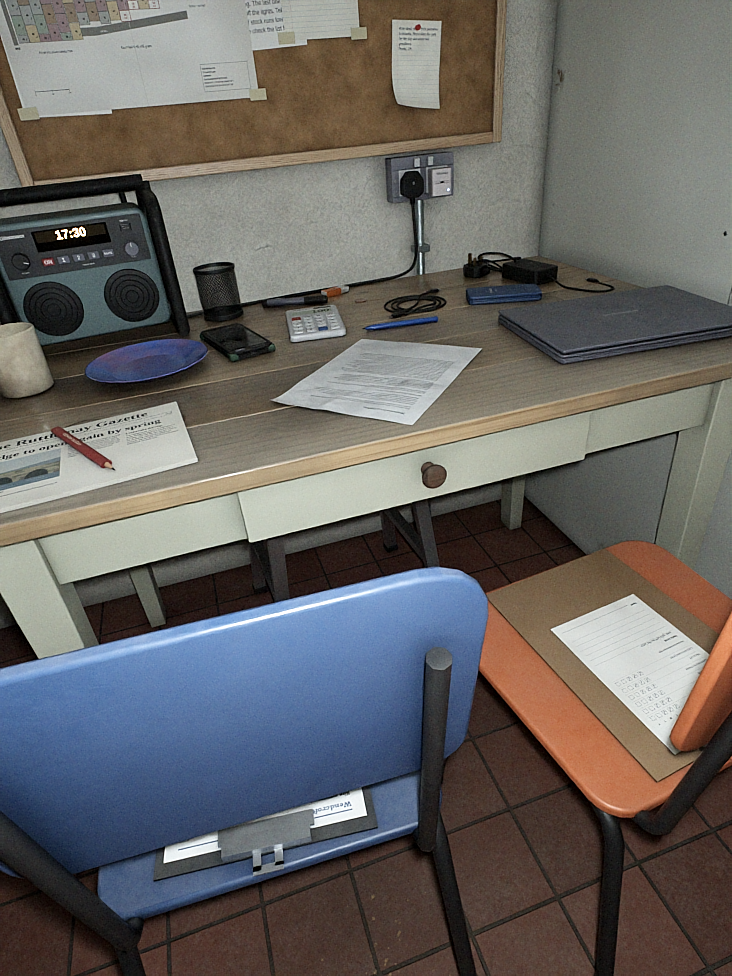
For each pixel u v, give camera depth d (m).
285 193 1.248
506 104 1.294
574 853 0.986
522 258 1.428
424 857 1.000
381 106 1.208
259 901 0.964
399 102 1.191
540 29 1.240
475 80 1.237
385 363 0.898
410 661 0.395
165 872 0.581
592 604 0.839
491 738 1.177
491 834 1.023
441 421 0.721
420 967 0.872
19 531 0.612
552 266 1.213
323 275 1.358
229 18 1.060
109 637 1.503
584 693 0.715
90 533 0.705
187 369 0.953
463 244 1.424
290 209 1.267
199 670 0.343
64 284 0.999
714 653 0.397
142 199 0.984
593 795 0.615
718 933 0.877
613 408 0.861
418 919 0.924
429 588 0.354
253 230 1.265
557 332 0.892
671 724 0.670
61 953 0.924
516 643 0.794
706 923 0.889
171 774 0.401
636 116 1.097
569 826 1.023
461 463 0.798
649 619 0.805
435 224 1.379
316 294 1.296
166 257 1.012
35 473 0.680
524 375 0.820
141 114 1.093
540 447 0.827
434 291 1.226
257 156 1.185
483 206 1.392
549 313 0.974
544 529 1.734
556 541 1.682
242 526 0.767
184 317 1.078
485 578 1.575
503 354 0.895
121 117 1.086
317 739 0.423
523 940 0.890
